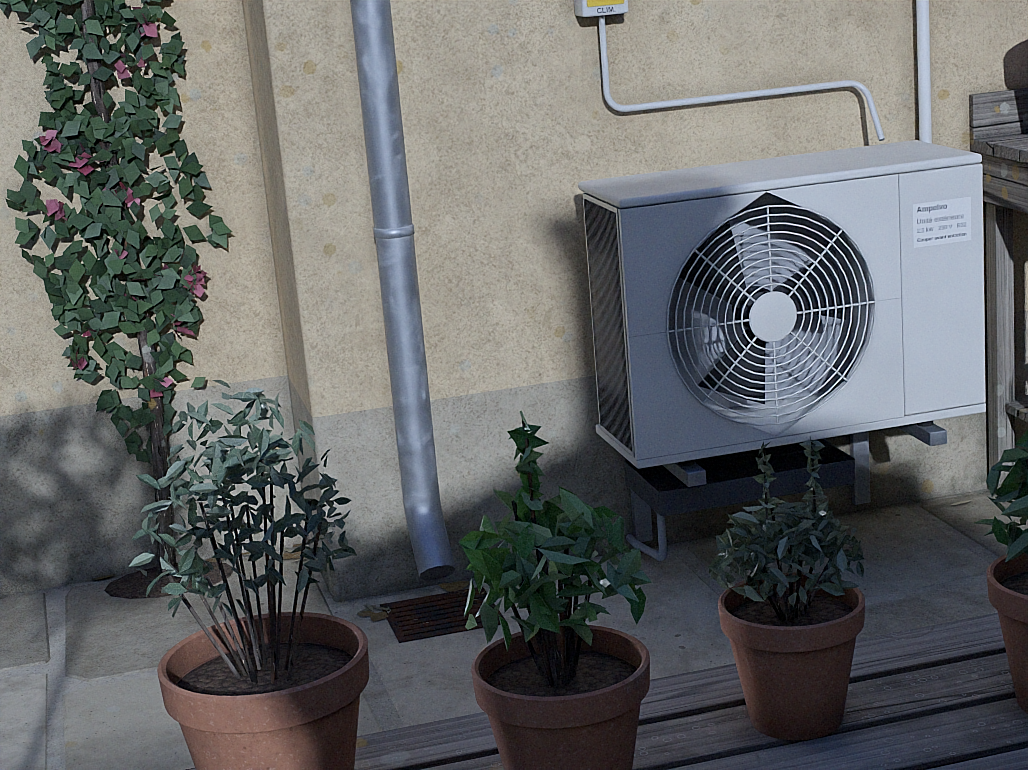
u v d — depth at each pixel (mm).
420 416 3682
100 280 3879
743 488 3633
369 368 3740
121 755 3203
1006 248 4000
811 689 1768
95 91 3804
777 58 3813
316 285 3668
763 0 3774
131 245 3910
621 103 3746
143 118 3842
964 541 3887
